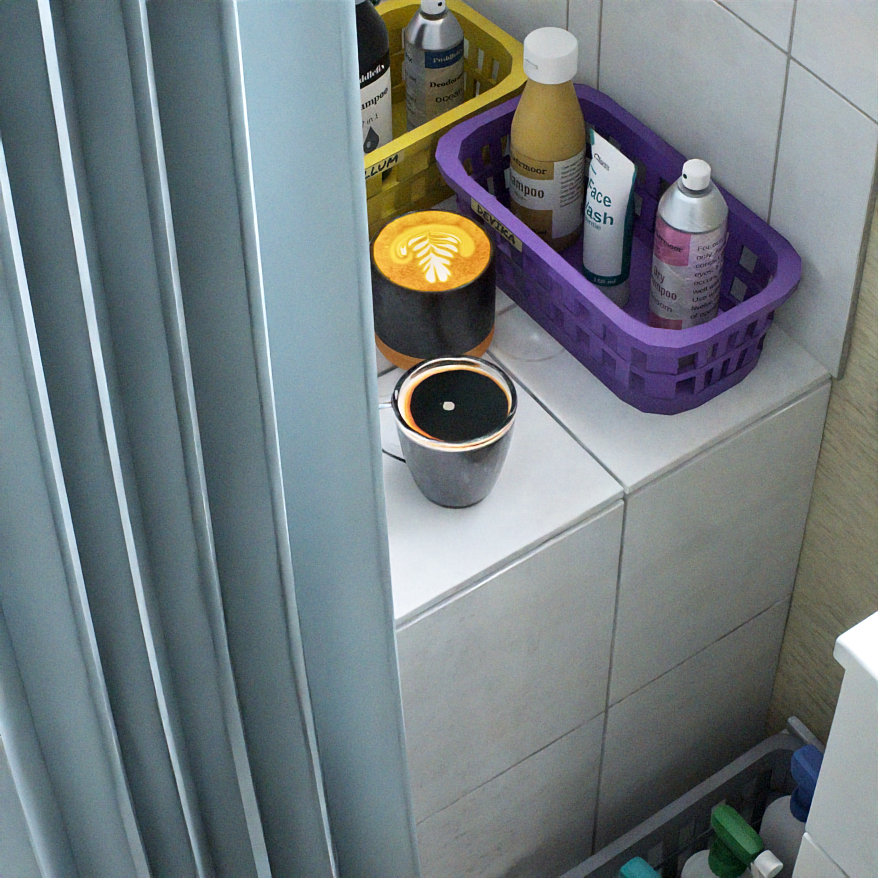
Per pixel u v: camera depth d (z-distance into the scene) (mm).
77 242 895
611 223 1516
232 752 1265
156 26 878
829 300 1506
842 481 1619
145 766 1237
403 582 1427
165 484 1079
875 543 1618
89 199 929
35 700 1161
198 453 1040
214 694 1220
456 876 1727
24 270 895
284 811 1362
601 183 1501
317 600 1251
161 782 1248
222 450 1089
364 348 1057
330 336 1064
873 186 1400
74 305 941
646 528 1532
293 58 927
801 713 1851
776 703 1883
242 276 979
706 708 1808
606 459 1497
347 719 1344
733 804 1845
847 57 1353
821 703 1811
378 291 1504
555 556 1478
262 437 1067
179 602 1158
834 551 1677
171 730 1219
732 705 1839
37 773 1193
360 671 1296
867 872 1187
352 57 908
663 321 1499
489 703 1561
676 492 1524
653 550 1560
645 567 1570
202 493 1059
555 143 1541
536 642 1543
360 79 1583
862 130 1378
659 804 1886
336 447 1132
